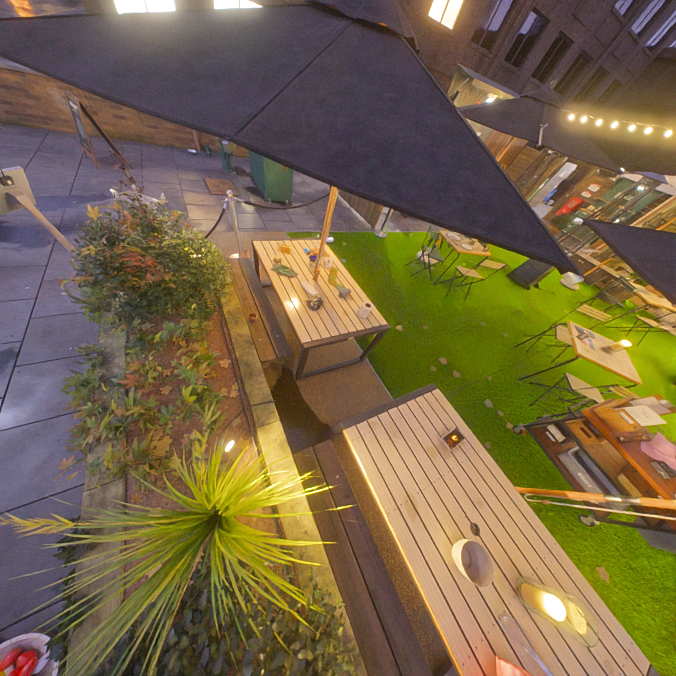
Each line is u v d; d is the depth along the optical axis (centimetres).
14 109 399.0
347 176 57.8
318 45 72.0
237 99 61.8
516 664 85.8
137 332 133.5
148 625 59.3
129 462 92.8
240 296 212.5
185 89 62.5
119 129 465.2
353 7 76.6
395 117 65.7
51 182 328.6
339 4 76.2
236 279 225.9
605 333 423.0
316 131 61.1
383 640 100.4
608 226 92.0
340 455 184.2
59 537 124.9
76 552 83.1
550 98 243.2
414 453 127.7
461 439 135.2
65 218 287.3
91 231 113.3
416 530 105.2
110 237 119.7
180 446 113.2
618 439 167.0
